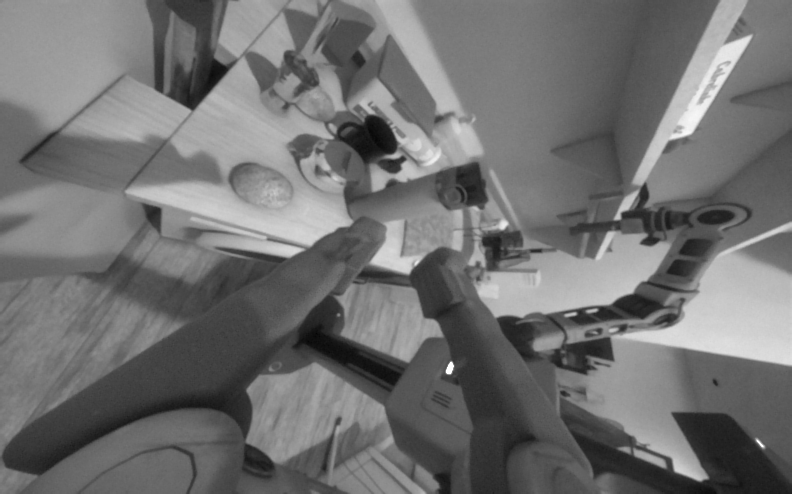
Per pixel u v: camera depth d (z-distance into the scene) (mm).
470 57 462
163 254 805
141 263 762
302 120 338
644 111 376
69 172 174
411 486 1274
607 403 3568
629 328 471
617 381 3603
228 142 260
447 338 76
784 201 540
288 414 1132
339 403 1384
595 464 275
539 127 610
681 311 433
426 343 505
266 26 302
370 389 615
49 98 150
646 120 371
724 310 777
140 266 759
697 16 229
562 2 363
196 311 869
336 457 1348
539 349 491
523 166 781
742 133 545
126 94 199
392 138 407
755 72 420
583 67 451
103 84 187
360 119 432
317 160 292
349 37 319
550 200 984
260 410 1031
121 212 463
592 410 3636
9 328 576
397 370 641
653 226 442
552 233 1246
